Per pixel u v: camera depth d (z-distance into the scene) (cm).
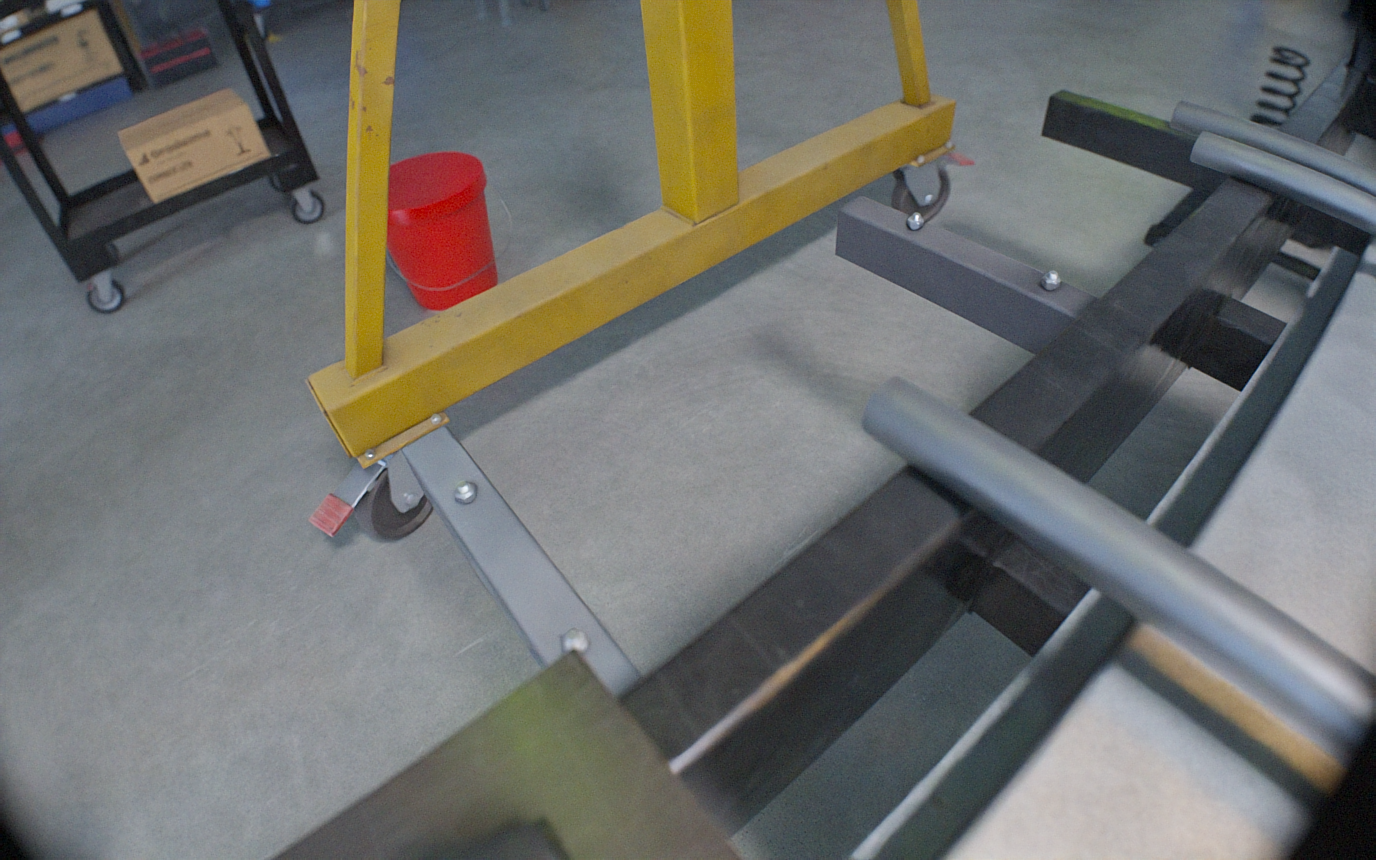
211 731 89.3
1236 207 59.8
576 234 180.5
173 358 158.2
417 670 94.6
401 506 106.8
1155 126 100.3
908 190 158.3
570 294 107.1
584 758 30.0
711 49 100.6
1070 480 35.3
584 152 219.0
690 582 101.0
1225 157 62.8
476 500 60.1
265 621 102.4
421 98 278.1
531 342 107.0
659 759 29.7
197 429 137.9
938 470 39.0
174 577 109.9
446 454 64.6
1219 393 116.4
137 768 85.4
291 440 132.5
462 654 95.9
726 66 103.9
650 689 33.8
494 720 31.7
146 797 82.3
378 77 77.1
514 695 32.5
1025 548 50.7
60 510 123.9
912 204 162.7
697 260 121.1
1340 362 49.4
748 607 36.5
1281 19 280.7
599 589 101.6
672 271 118.6
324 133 261.4
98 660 98.6
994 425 43.9
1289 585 37.0
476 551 56.1
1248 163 61.3
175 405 144.6
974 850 30.0
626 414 128.5
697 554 104.4
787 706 35.7
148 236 212.5
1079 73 234.2
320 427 134.5
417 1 431.7
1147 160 103.2
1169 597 30.3
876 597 36.3
